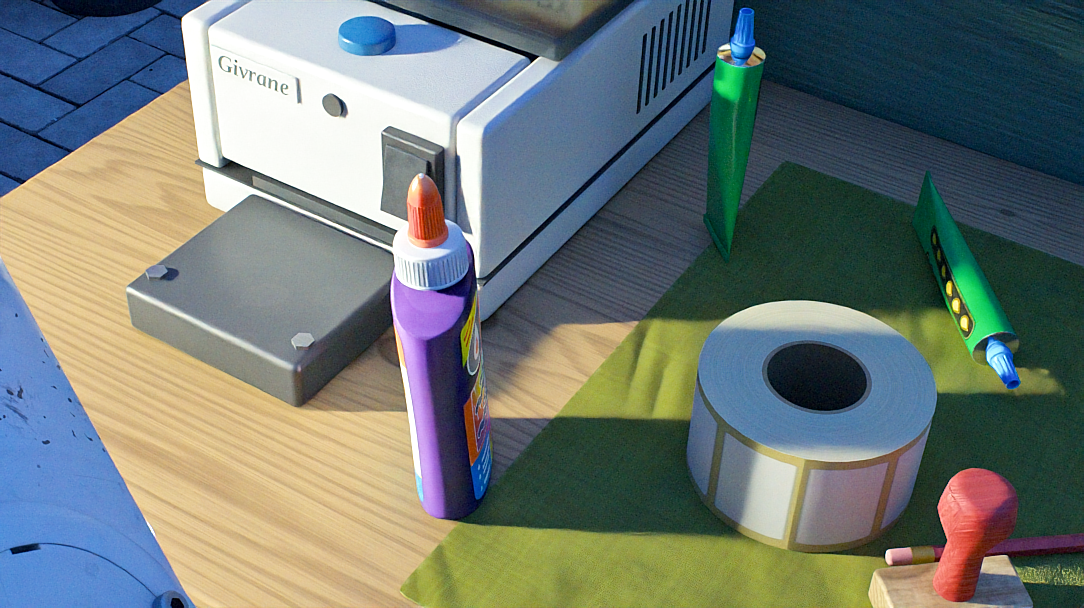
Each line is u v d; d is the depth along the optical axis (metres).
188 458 0.644
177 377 0.682
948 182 0.818
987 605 0.574
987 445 0.664
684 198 0.799
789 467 0.585
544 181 0.712
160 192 0.788
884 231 0.780
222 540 0.610
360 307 0.683
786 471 0.587
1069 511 0.635
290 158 0.720
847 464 0.581
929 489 0.642
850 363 0.628
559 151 0.714
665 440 0.659
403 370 0.578
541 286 0.739
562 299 0.732
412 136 0.664
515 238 0.707
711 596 0.595
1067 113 0.804
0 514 0.282
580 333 0.714
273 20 0.709
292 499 0.628
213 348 0.676
